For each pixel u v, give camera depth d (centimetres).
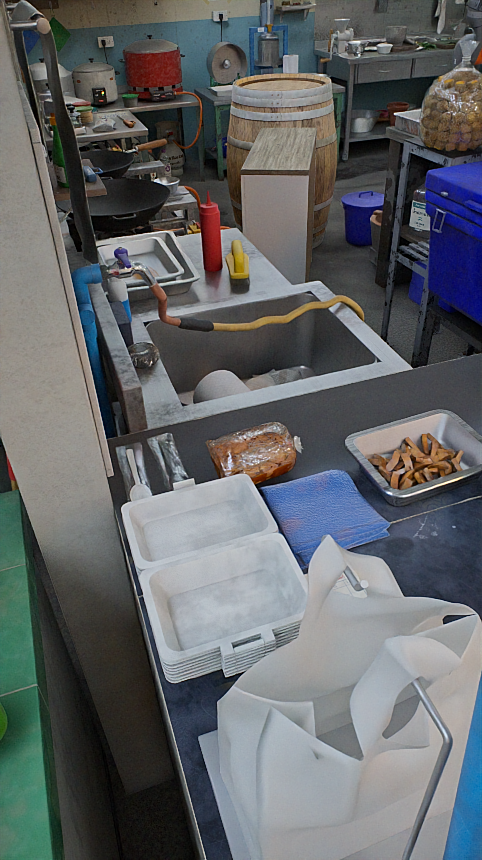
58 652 111.2
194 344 152.5
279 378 157.3
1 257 67.4
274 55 515.6
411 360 298.0
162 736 138.2
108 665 116.4
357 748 64.9
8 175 63.0
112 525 95.9
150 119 550.9
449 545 86.8
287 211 294.4
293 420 110.5
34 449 83.1
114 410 212.1
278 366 165.0
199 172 553.8
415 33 580.3
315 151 345.0
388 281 289.6
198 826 60.2
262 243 305.9
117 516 93.3
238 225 408.1
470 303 227.7
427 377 119.9
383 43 550.1
